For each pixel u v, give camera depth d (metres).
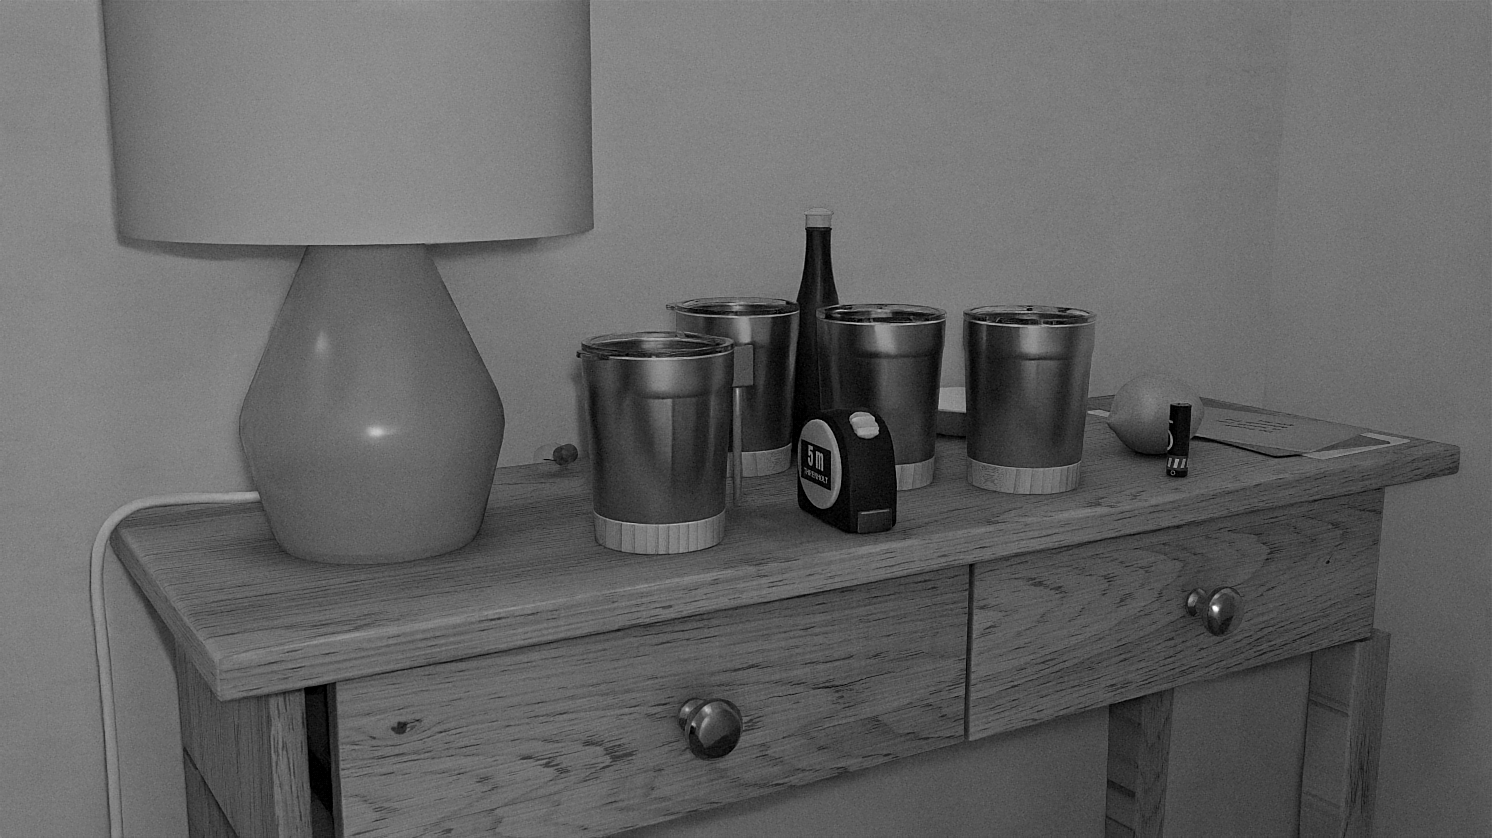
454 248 1.007
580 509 0.915
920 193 1.203
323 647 0.678
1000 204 1.248
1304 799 1.181
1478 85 1.241
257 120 0.685
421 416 0.779
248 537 0.850
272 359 0.794
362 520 0.784
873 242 1.187
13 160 0.861
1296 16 1.386
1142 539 0.979
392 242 0.702
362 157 0.691
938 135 1.203
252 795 0.762
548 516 0.898
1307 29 1.377
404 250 0.800
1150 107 1.319
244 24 0.677
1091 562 0.958
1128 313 1.347
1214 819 1.530
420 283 0.801
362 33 0.681
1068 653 0.961
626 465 0.807
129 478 0.923
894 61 1.168
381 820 0.731
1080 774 1.415
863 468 0.854
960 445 1.107
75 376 0.897
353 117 0.687
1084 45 1.267
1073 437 0.957
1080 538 0.918
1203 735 1.499
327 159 0.689
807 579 0.814
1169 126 1.335
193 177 0.700
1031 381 0.938
